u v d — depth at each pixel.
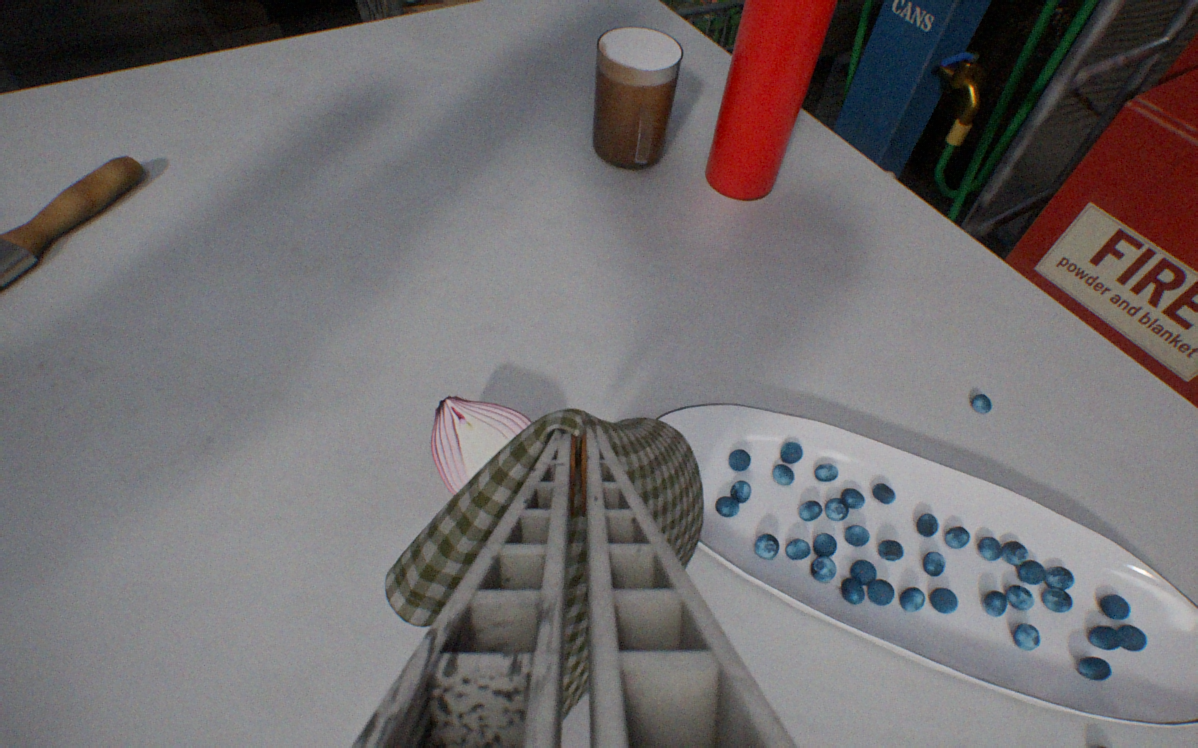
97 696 0.354
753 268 0.599
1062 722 0.391
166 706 0.355
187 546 0.406
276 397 0.474
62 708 0.350
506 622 0.086
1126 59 0.909
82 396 0.460
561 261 0.582
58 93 0.657
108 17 2.218
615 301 0.559
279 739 0.350
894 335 0.565
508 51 0.781
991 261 0.635
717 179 0.649
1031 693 0.366
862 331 0.565
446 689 0.072
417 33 0.787
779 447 0.464
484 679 0.072
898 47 1.228
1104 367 0.565
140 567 0.396
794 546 0.412
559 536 0.106
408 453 0.457
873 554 0.431
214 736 0.348
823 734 0.376
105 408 0.456
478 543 0.183
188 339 0.497
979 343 0.569
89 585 0.387
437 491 0.442
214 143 0.634
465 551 0.183
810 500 0.437
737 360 0.533
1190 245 0.783
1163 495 0.493
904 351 0.555
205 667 0.367
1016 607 0.412
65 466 0.429
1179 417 0.540
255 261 0.549
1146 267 0.831
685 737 0.075
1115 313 0.884
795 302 0.578
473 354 0.512
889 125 1.312
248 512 0.422
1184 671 0.392
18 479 0.421
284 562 0.405
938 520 0.448
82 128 0.629
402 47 0.765
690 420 0.461
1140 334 0.869
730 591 0.420
